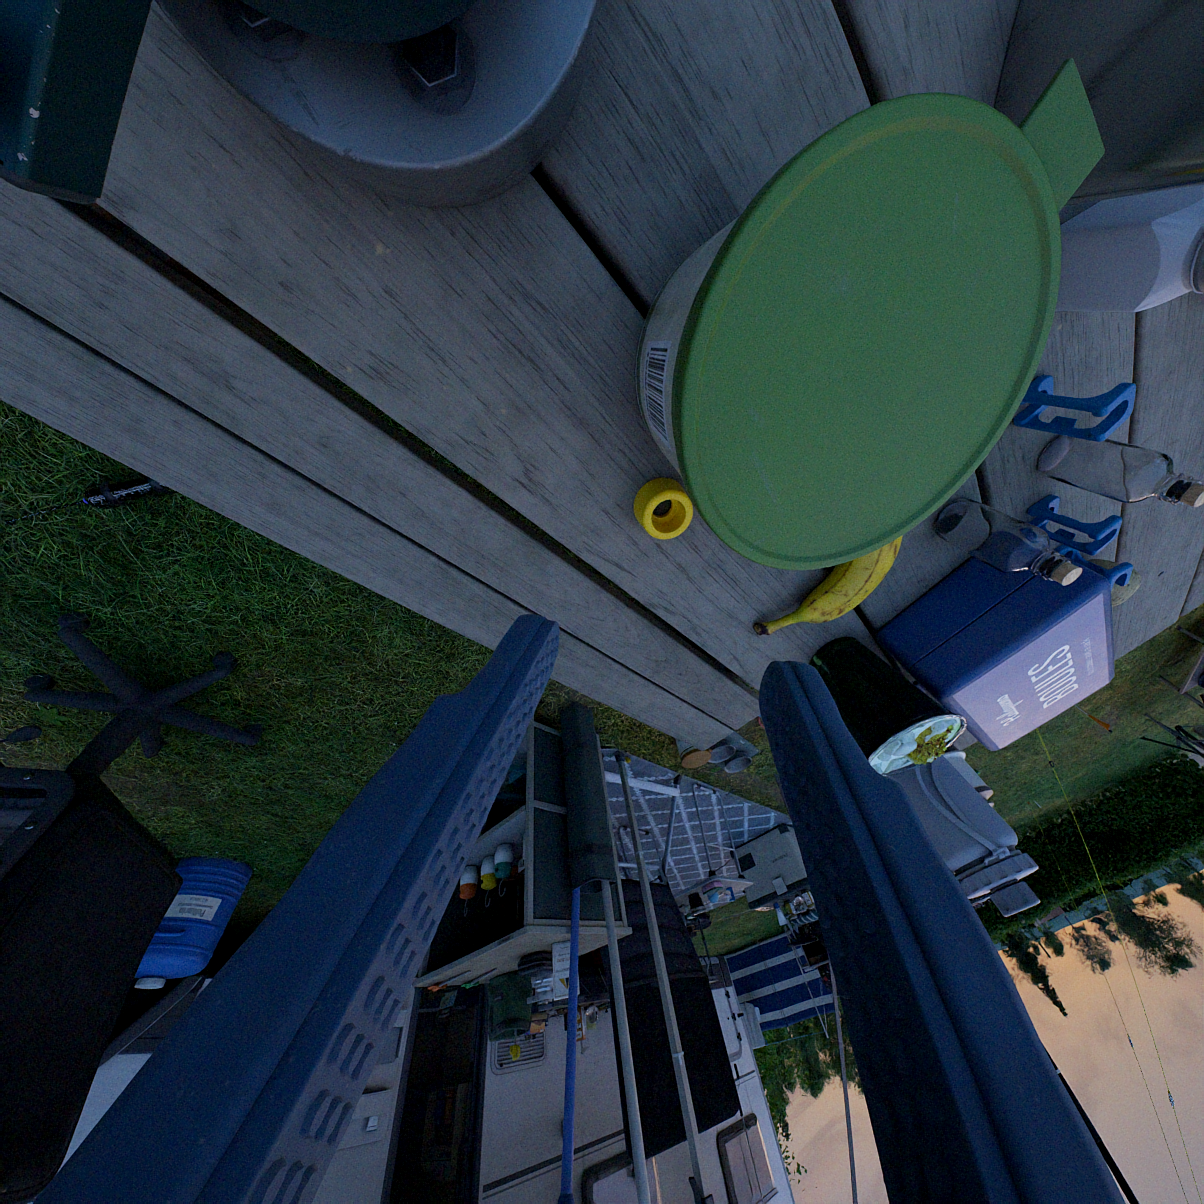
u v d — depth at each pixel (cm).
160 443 42.3
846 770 6.3
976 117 8.3
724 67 14.2
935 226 9.8
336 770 154.6
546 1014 255.8
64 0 6.5
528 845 107.0
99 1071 143.2
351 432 45.5
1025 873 29.1
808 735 7.1
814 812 6.3
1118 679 254.7
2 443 70.2
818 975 599.0
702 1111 109.9
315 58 10.0
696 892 184.4
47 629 94.7
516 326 18.7
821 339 11.2
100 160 9.0
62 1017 61.6
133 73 11.7
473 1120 218.1
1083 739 326.6
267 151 13.7
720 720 100.0
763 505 14.5
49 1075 57.5
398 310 17.5
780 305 10.5
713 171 16.3
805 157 8.5
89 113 8.2
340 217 15.2
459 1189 194.0
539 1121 236.2
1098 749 359.7
